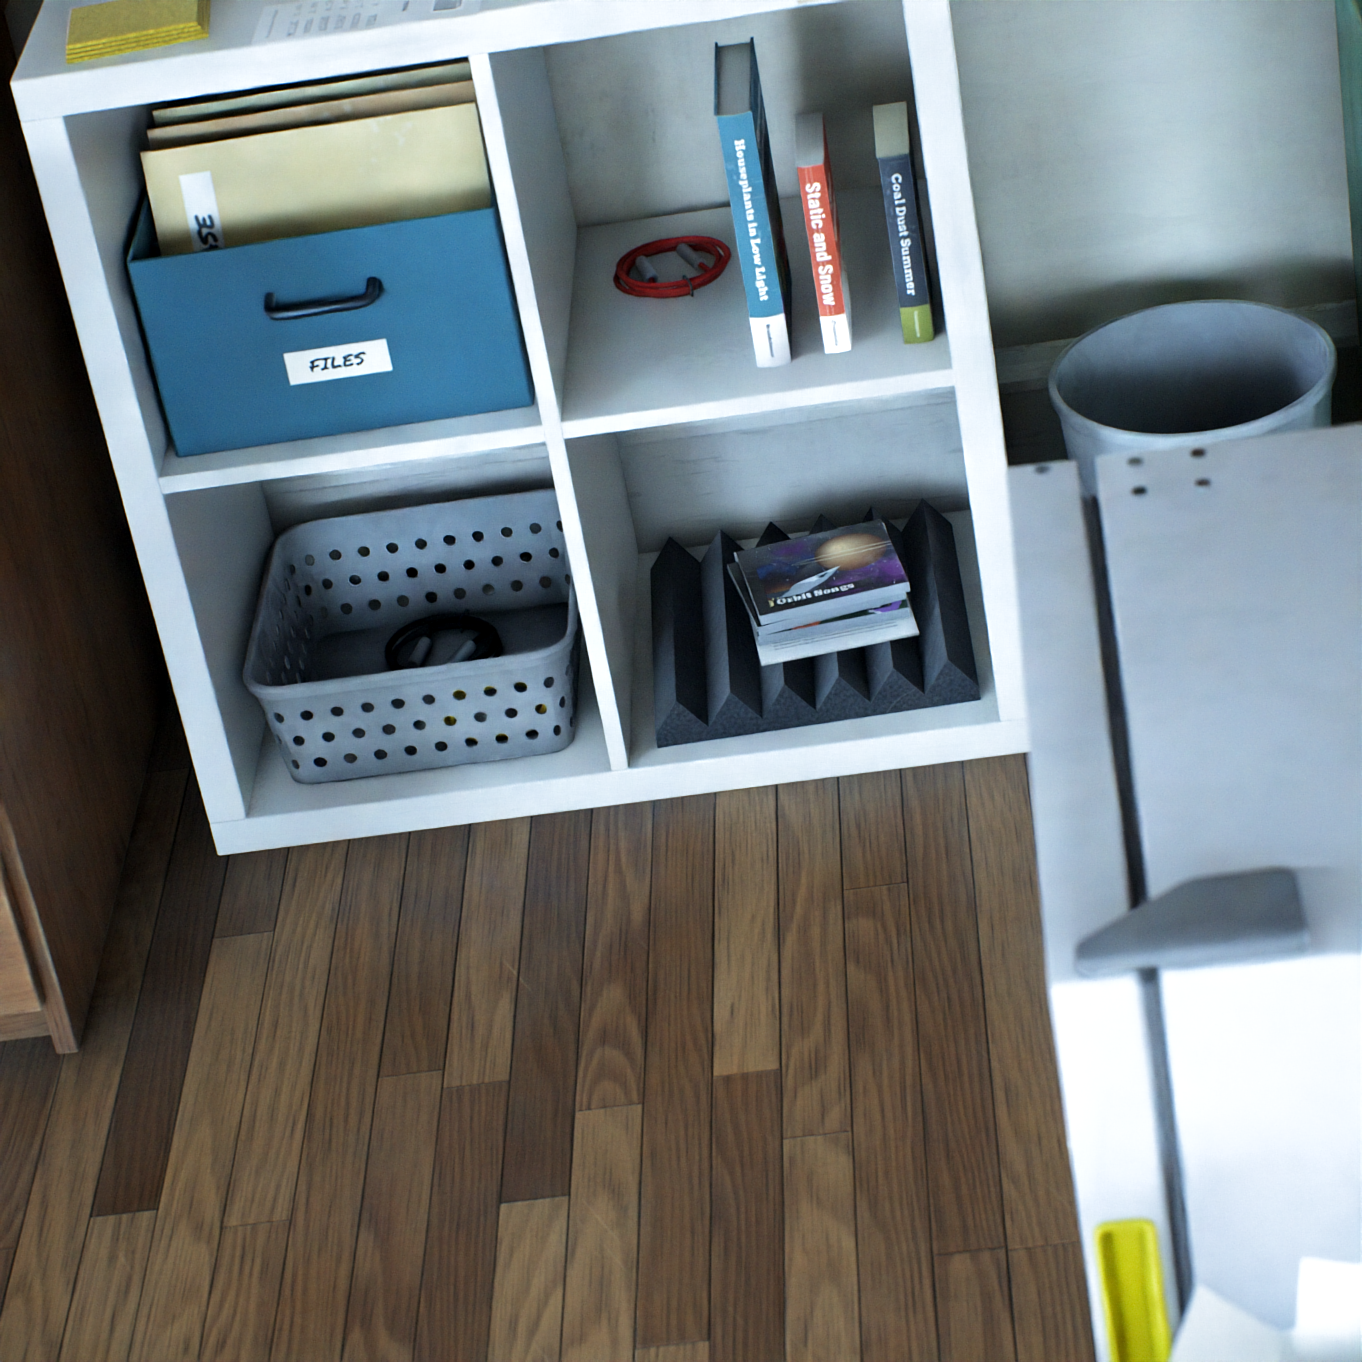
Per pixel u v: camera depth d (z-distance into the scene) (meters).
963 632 3.487
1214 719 1.855
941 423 3.683
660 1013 3.164
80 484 3.507
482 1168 3.027
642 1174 2.989
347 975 3.283
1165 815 1.793
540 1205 2.976
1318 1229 1.763
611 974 3.222
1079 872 1.765
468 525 3.658
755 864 3.327
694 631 3.561
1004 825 3.316
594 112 3.528
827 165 3.232
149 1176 3.088
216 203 3.278
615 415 3.235
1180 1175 1.771
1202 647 1.912
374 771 3.473
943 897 3.240
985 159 3.549
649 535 3.752
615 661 3.426
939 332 3.268
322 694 3.415
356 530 3.664
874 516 3.646
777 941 3.224
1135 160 3.548
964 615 3.521
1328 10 3.468
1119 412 3.515
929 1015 3.103
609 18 3.043
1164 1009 1.700
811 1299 2.832
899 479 3.716
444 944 3.299
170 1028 3.258
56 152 3.109
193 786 3.586
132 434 3.246
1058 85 3.509
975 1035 3.071
